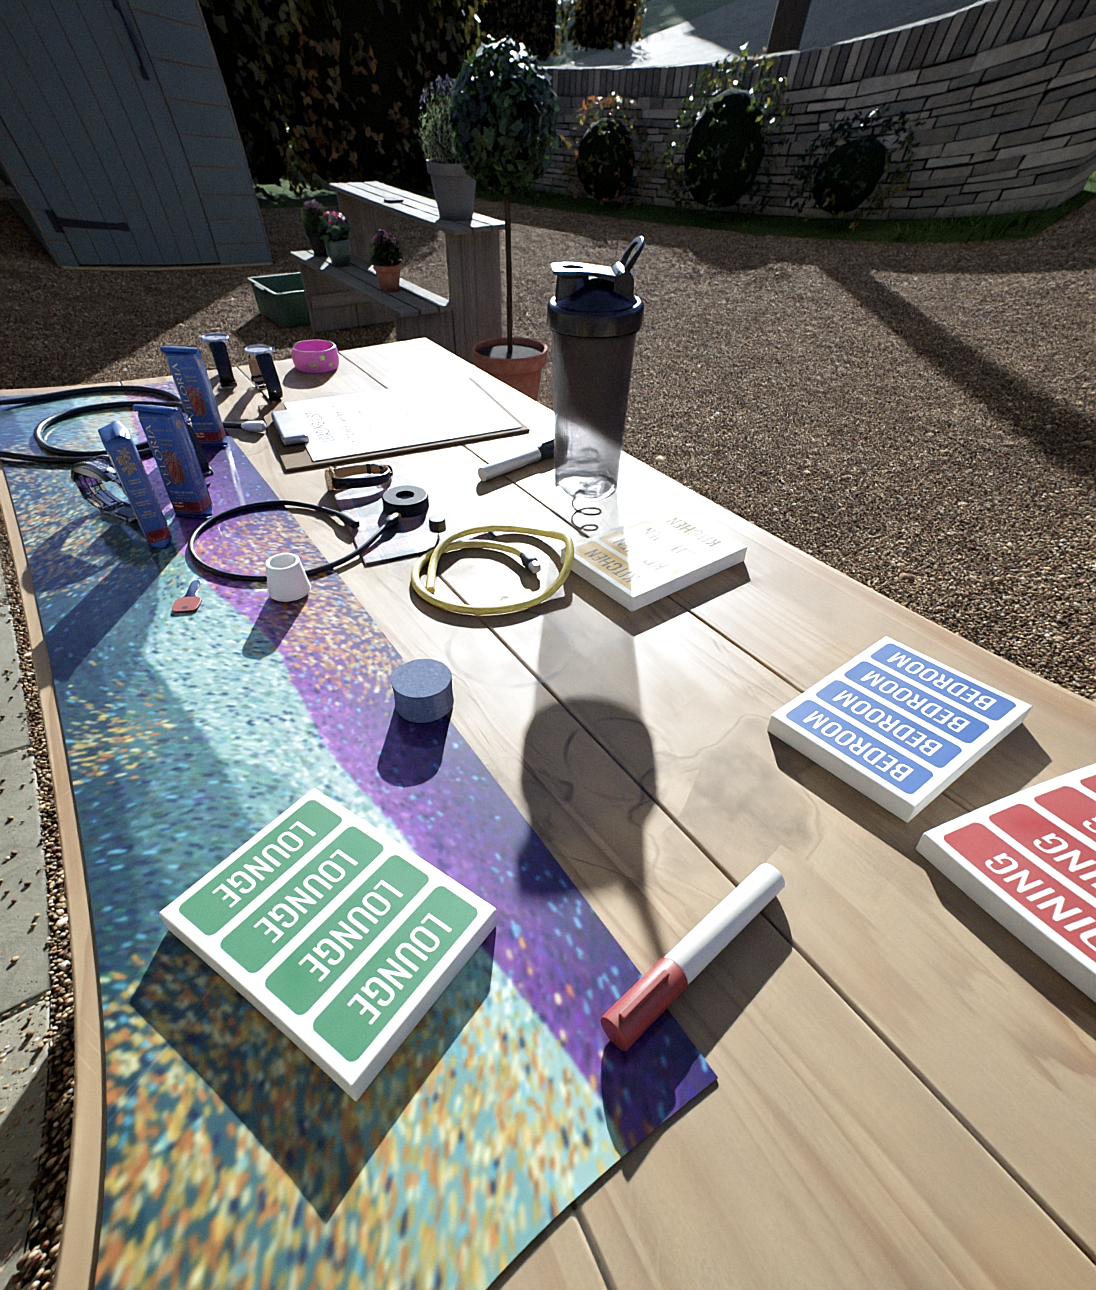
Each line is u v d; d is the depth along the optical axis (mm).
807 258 5328
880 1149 330
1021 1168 333
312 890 403
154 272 4935
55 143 4568
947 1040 363
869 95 5958
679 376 3444
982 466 2620
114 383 1091
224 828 457
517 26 18349
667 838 450
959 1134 337
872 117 5586
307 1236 307
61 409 1000
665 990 359
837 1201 317
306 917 391
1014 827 440
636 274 5094
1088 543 2203
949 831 436
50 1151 1033
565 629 621
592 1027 362
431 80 7639
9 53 4415
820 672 574
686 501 805
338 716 535
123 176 4722
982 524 2306
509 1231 305
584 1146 325
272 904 397
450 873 430
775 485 2539
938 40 5727
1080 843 433
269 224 6410
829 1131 333
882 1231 313
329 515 782
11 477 839
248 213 5074
